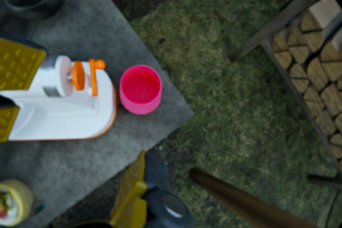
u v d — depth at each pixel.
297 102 0.987
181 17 0.945
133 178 0.054
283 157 0.938
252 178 0.898
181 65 0.913
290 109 0.979
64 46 0.329
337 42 0.504
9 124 0.068
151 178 0.054
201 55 0.935
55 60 0.158
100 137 0.320
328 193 0.963
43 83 0.155
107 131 0.323
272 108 0.961
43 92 0.162
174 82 0.897
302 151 0.962
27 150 0.298
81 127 0.271
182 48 0.924
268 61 0.994
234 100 0.925
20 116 0.244
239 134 0.915
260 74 0.975
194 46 0.936
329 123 0.669
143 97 0.334
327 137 0.733
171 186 0.836
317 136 0.985
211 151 0.883
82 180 0.307
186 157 0.862
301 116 0.986
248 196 0.422
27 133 0.258
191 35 0.941
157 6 0.931
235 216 0.863
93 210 0.774
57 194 0.297
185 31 0.936
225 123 0.911
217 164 0.880
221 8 0.990
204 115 0.899
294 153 0.952
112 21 0.348
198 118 0.893
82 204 0.770
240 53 0.854
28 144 0.300
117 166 0.318
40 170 0.298
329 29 0.517
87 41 0.336
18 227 0.279
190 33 0.941
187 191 0.844
